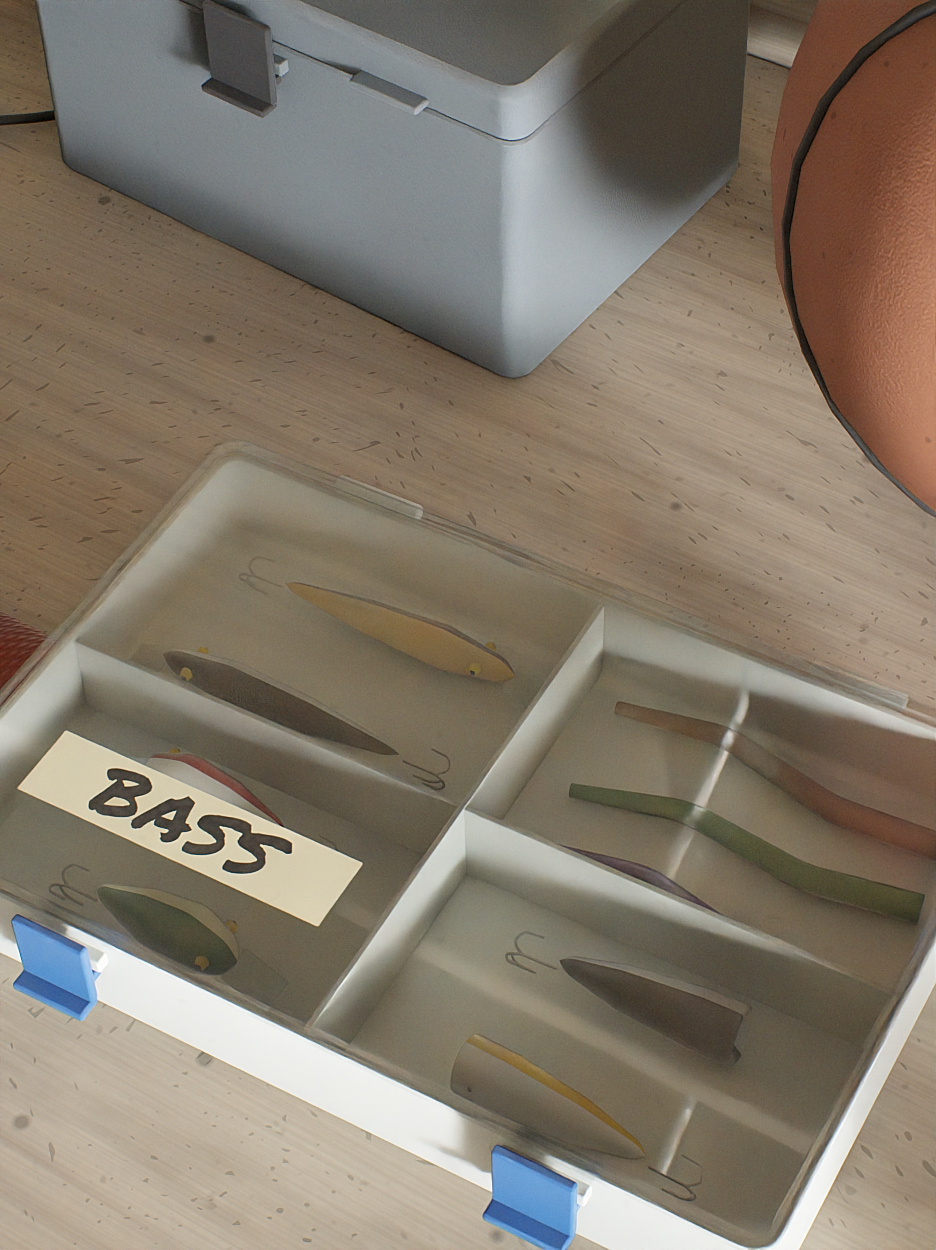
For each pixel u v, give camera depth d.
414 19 0.827
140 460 0.869
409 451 0.869
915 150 0.670
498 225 0.839
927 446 0.709
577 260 0.882
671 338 0.905
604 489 0.855
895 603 0.819
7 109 1.002
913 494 0.751
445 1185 0.681
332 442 0.873
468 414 0.881
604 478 0.859
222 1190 0.682
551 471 0.861
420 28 0.823
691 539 0.839
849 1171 0.682
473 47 0.816
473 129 0.818
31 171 0.975
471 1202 0.678
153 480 0.862
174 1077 0.705
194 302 0.923
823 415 0.877
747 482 0.856
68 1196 0.681
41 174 0.974
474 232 0.849
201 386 0.893
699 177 0.936
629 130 0.871
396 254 0.882
